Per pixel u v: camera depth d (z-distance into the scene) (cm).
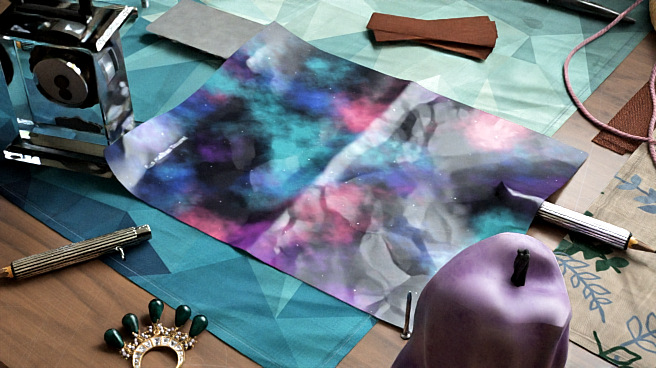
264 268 59.1
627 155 67.3
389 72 74.7
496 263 44.2
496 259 44.3
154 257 59.8
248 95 72.2
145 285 58.1
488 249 44.6
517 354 42.4
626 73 74.7
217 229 61.6
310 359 53.9
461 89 73.0
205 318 55.1
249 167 66.1
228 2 82.4
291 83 73.4
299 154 67.1
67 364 53.7
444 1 82.5
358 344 54.8
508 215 61.5
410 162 66.5
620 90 73.0
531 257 44.4
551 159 66.8
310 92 72.6
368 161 66.6
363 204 63.3
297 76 74.1
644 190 64.4
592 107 71.4
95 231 61.5
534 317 42.2
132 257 59.8
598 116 70.6
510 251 44.4
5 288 58.0
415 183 64.9
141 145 66.5
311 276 58.5
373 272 58.8
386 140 68.3
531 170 65.8
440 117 70.3
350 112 70.7
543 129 69.3
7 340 55.0
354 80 73.8
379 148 67.6
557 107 71.3
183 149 67.5
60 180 65.2
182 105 71.1
